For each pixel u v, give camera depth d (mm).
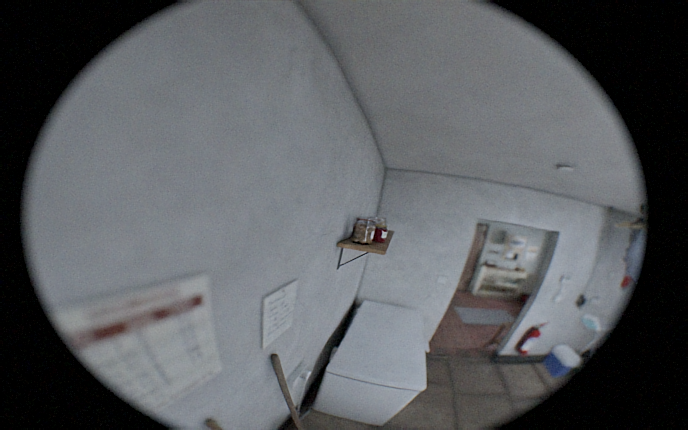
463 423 583
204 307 229
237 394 288
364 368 817
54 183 62
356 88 569
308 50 296
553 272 1238
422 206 1694
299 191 433
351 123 661
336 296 1044
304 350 717
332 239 746
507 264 3507
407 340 1115
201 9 82
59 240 70
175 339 175
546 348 1123
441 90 481
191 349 197
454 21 185
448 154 1099
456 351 1692
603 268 963
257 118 260
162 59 98
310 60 318
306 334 698
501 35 174
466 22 176
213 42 131
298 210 449
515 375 1024
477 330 2138
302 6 203
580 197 1074
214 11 96
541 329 1207
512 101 406
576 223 1152
